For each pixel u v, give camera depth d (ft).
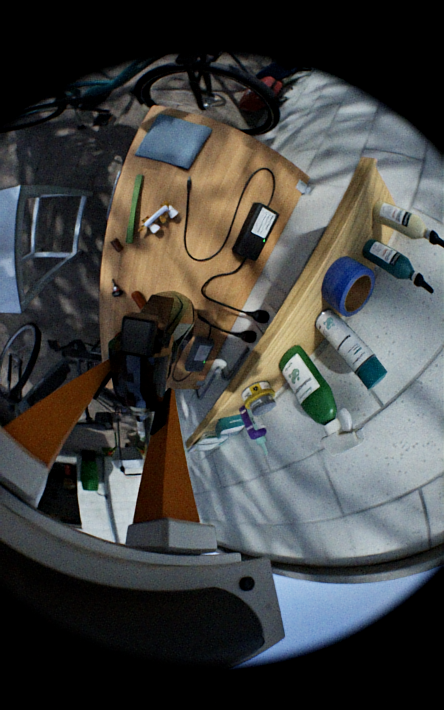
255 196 1.219
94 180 1.902
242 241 1.451
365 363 0.719
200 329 2.349
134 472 13.402
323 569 0.595
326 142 0.619
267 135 1.338
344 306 0.779
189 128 0.578
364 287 0.750
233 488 2.176
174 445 0.246
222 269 1.790
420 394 0.531
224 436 1.875
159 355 0.221
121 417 8.874
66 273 3.229
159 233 1.339
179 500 0.169
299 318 0.984
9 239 0.716
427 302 0.471
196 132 0.616
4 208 0.443
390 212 0.365
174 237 1.408
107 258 1.352
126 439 11.404
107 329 1.931
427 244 0.350
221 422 1.750
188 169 0.927
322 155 0.772
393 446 0.634
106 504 10.042
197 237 1.462
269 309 1.739
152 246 1.415
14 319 3.262
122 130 1.136
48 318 3.832
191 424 3.791
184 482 0.199
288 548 1.076
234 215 1.343
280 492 1.431
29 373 2.885
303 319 1.000
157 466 0.212
